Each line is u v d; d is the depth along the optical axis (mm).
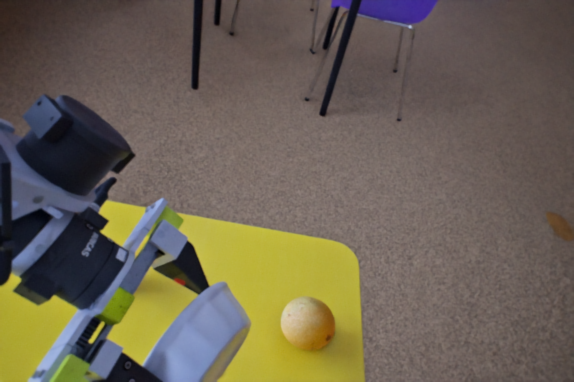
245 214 1722
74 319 365
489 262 1795
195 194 1741
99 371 345
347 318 654
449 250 1796
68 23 2302
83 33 2274
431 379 1436
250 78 2306
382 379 1404
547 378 1519
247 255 692
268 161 1936
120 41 2293
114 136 351
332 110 2260
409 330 1531
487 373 1487
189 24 2520
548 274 1811
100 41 2260
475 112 2475
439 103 2472
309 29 2740
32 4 2343
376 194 1927
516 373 1508
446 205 1961
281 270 686
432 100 2480
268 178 1870
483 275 1746
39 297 343
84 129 319
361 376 603
